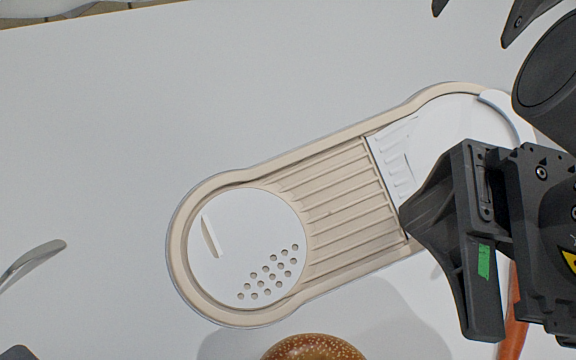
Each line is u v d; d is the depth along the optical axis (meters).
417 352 1.025
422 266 1.094
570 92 0.472
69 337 1.036
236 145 1.207
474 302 0.561
